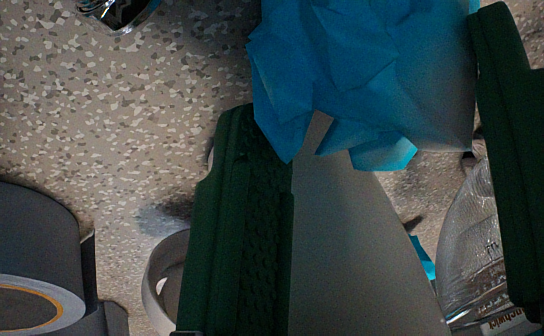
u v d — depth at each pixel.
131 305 0.361
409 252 0.164
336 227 0.156
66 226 0.207
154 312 0.207
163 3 0.133
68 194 0.204
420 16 0.104
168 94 0.168
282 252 0.132
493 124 0.084
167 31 0.143
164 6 0.134
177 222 0.256
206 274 0.112
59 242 0.195
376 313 0.138
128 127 0.177
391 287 0.145
